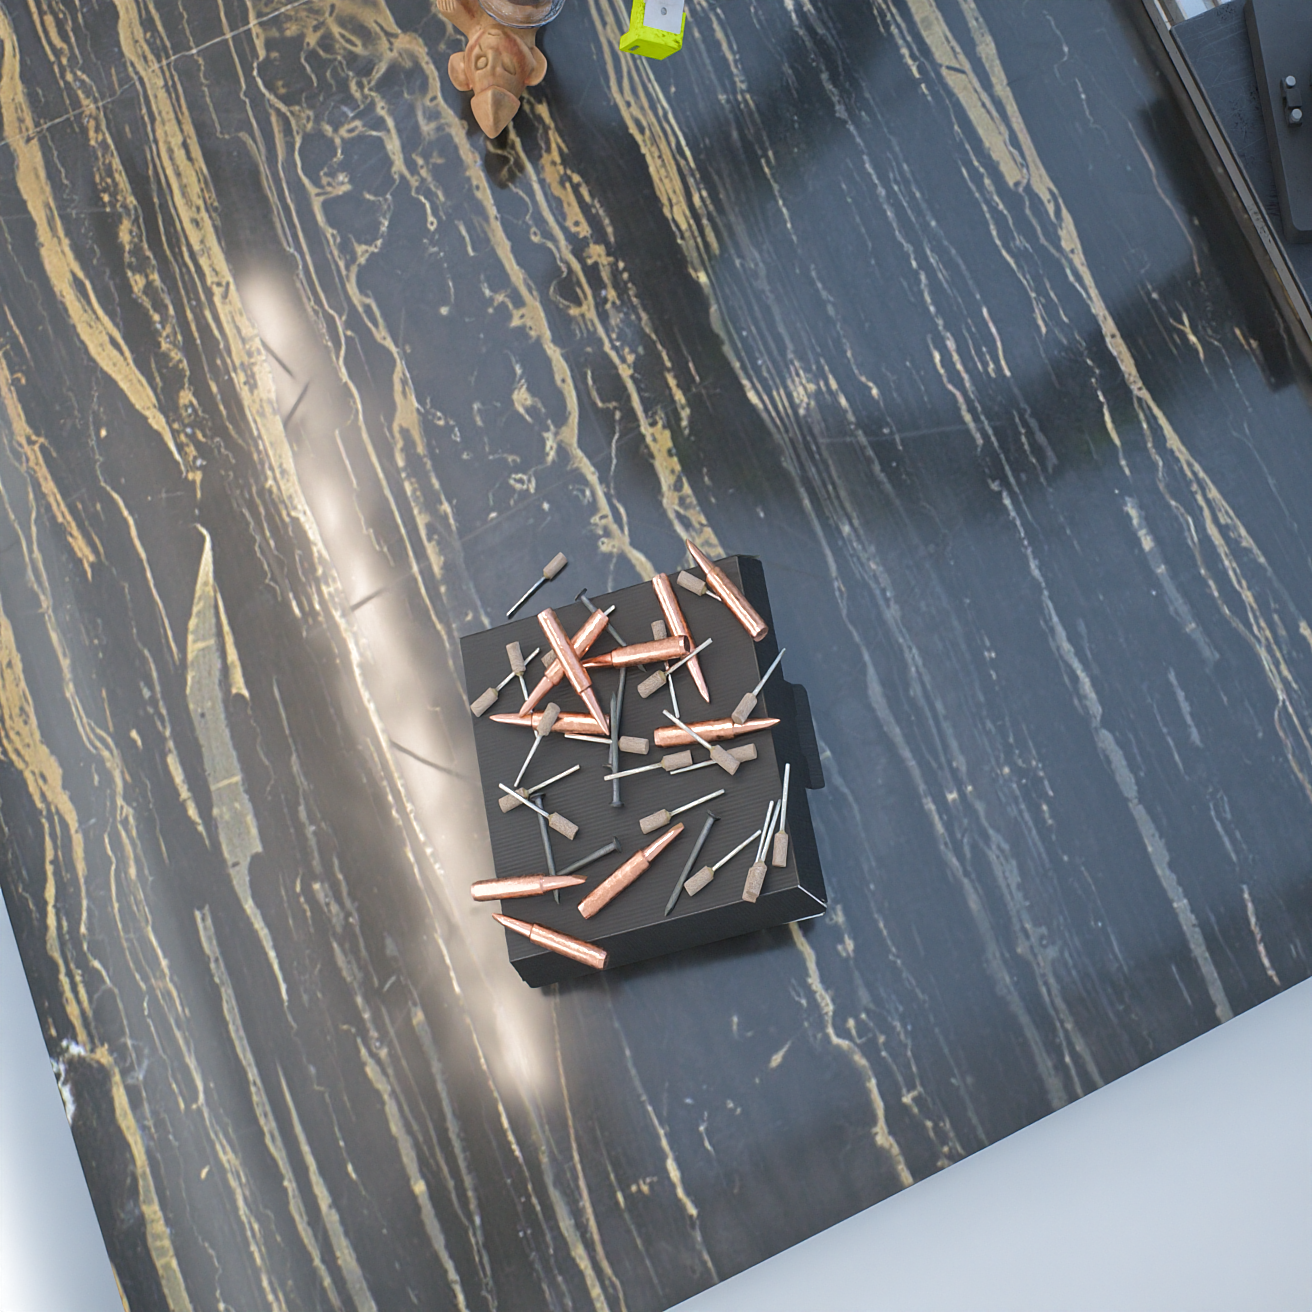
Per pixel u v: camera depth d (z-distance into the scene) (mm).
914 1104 940
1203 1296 327
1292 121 991
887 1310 519
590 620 886
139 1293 926
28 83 1087
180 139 1076
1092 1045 945
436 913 968
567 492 1020
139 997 961
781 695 901
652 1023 952
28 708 998
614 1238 928
